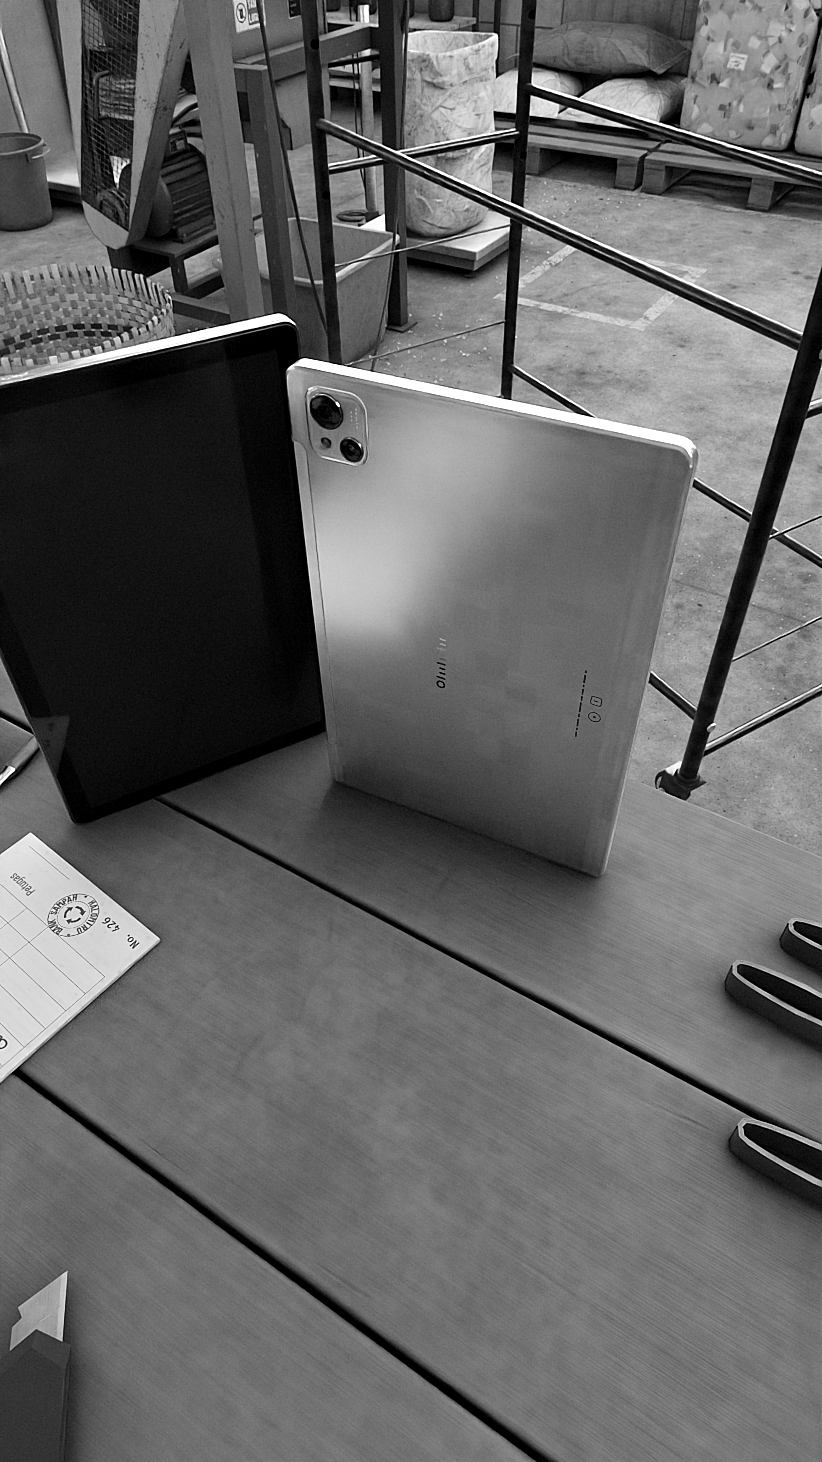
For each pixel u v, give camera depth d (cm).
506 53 482.8
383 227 338.8
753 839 48.9
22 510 37.7
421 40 313.4
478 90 303.6
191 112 424.2
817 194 387.7
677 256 341.2
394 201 274.2
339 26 251.7
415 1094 39.8
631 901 46.4
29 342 218.5
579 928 45.3
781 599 199.4
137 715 47.3
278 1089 40.0
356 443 35.9
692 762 150.0
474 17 453.8
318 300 230.3
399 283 290.2
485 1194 36.9
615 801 42.8
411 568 39.1
